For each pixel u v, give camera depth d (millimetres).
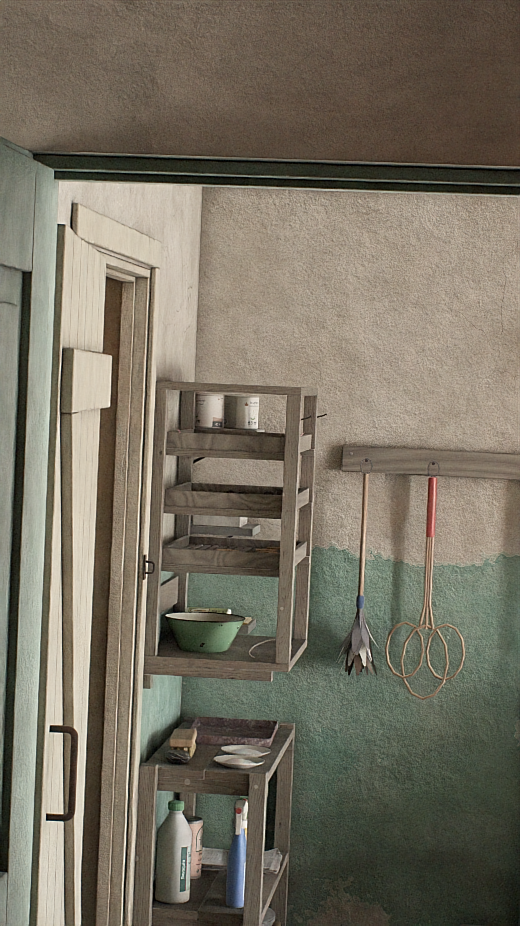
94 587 4977
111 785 4976
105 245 4294
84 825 4998
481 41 2826
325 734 5819
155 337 5000
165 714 5568
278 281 5792
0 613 2731
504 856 5778
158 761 5184
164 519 5390
